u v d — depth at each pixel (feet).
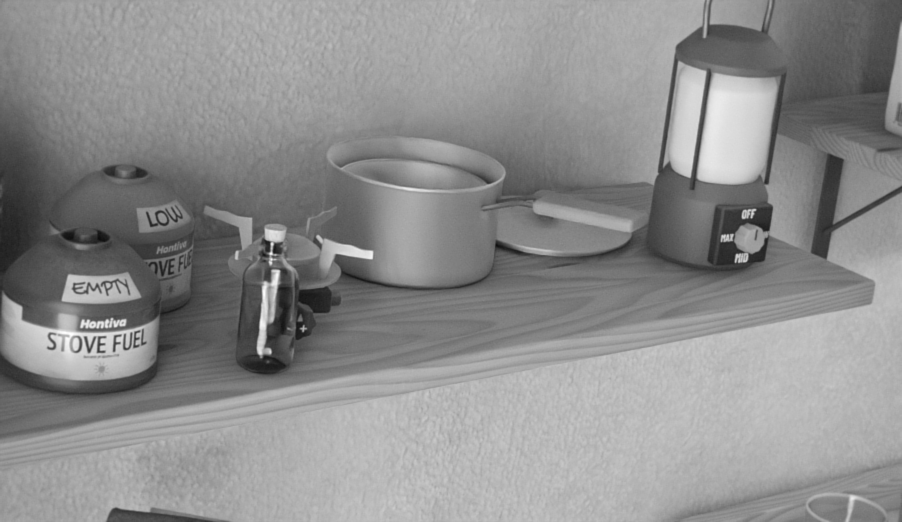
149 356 5.225
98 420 5.020
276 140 6.317
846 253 7.992
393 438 6.943
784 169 7.657
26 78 5.781
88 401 5.110
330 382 5.385
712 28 6.365
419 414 6.979
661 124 7.231
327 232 6.110
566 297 6.100
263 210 6.367
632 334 5.966
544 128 6.931
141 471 6.408
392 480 6.997
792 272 6.506
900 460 8.552
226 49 6.121
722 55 6.269
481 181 6.245
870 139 7.178
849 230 7.964
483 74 6.700
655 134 7.229
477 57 6.663
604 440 7.525
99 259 5.128
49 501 6.255
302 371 5.413
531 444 7.326
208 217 6.259
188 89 6.088
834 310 6.444
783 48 7.470
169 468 6.460
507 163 6.880
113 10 5.866
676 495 7.851
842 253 7.979
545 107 6.904
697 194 6.381
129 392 5.183
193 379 5.295
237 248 6.179
